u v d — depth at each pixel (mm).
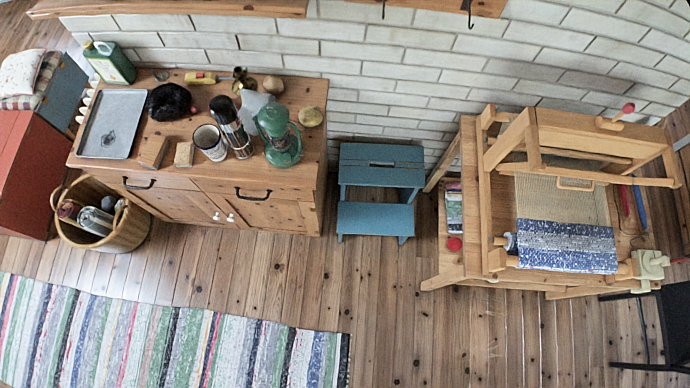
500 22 881
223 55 1114
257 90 1159
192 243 1788
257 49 1076
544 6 810
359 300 1708
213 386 1558
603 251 994
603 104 1131
